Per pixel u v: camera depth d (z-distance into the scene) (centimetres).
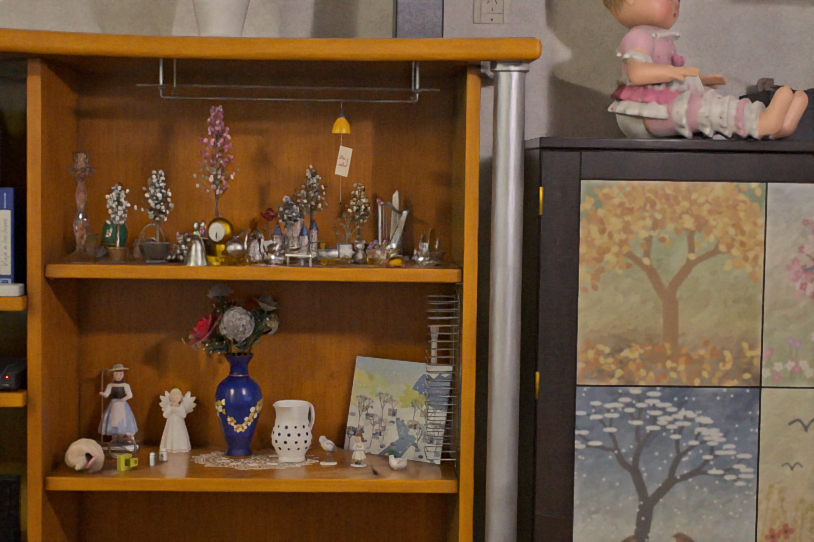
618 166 255.0
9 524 263.1
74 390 285.4
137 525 292.6
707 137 267.6
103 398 290.7
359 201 284.2
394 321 291.9
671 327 257.8
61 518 274.2
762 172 256.0
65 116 273.1
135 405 291.0
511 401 252.3
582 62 293.5
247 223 289.6
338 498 293.8
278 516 293.5
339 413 292.7
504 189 249.8
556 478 258.1
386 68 265.1
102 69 278.5
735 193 256.7
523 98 250.0
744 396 259.1
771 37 294.7
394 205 286.4
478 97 254.8
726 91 295.0
